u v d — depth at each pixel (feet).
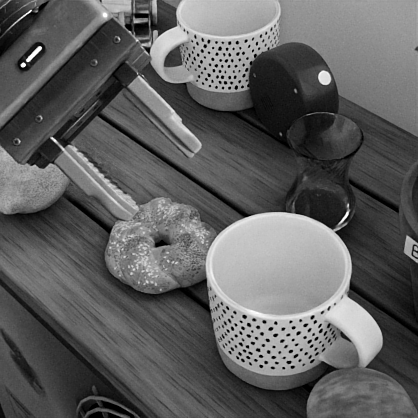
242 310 1.767
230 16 2.768
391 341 2.050
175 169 2.562
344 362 1.851
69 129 1.670
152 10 3.023
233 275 2.029
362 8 2.668
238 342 1.853
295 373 1.894
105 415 2.878
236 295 2.075
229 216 2.375
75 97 1.574
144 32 3.053
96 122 2.699
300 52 2.428
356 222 2.337
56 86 1.577
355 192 2.421
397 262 2.227
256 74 2.532
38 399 3.557
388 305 2.129
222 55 2.528
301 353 1.840
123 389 2.023
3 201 2.256
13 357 3.504
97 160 2.566
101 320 2.134
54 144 1.594
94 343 2.085
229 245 1.960
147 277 2.143
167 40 2.551
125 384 2.001
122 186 2.482
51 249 2.315
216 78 2.593
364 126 2.626
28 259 2.293
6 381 3.836
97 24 1.573
